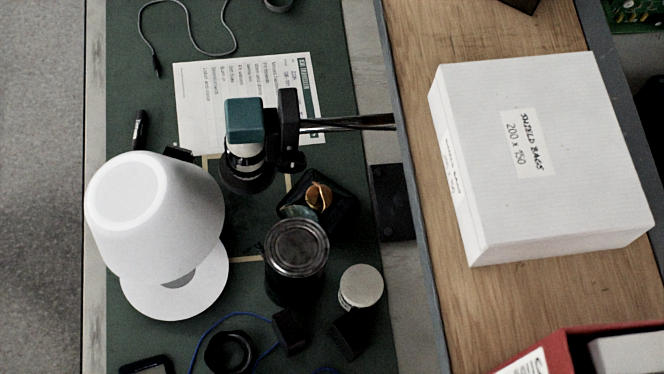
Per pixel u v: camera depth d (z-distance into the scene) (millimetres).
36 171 2324
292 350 1207
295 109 1041
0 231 2234
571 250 870
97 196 986
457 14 1023
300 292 1195
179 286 1276
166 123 1425
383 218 1369
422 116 950
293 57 1512
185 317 1254
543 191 830
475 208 819
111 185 989
